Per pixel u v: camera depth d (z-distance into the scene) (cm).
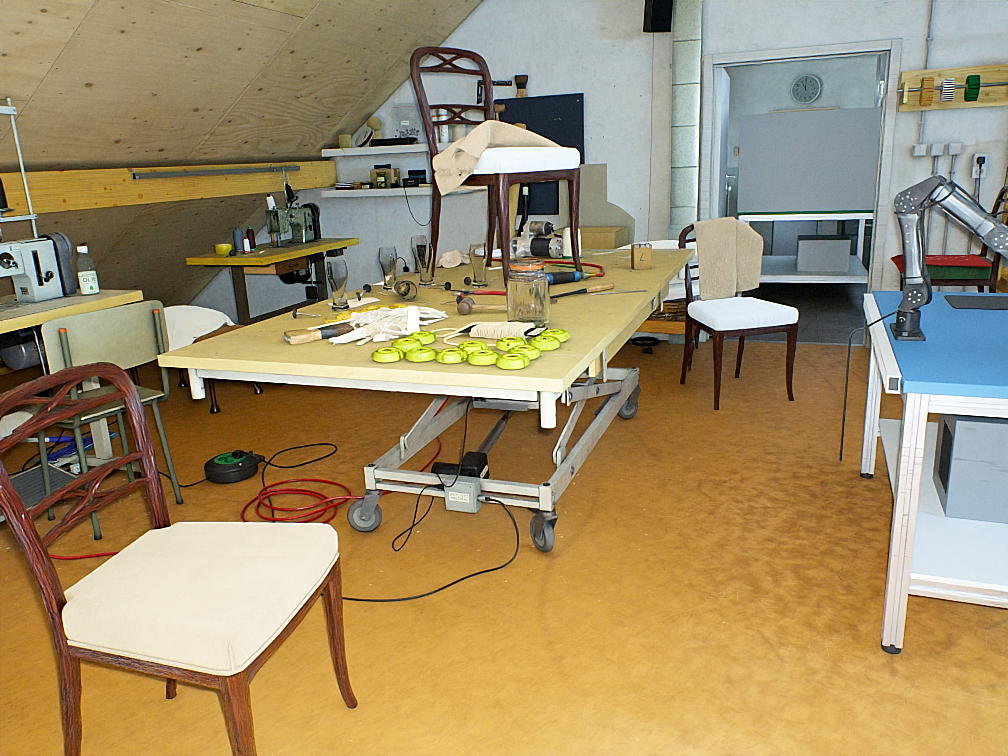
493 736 176.2
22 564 264.8
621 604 225.3
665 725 177.2
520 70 521.4
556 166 288.5
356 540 270.9
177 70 367.2
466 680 195.6
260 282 642.1
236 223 582.7
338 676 184.3
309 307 260.9
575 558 252.1
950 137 445.6
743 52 470.4
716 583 233.9
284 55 417.0
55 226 420.0
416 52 292.3
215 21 353.2
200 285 652.2
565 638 210.7
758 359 476.5
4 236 396.5
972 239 455.1
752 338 529.0
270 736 179.4
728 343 518.6
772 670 194.0
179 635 138.2
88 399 165.5
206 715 187.3
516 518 281.8
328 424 393.4
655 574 240.4
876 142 585.1
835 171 599.3
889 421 294.5
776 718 177.7
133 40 328.7
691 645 205.3
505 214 275.0
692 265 452.5
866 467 301.5
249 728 141.9
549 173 286.6
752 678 191.5
